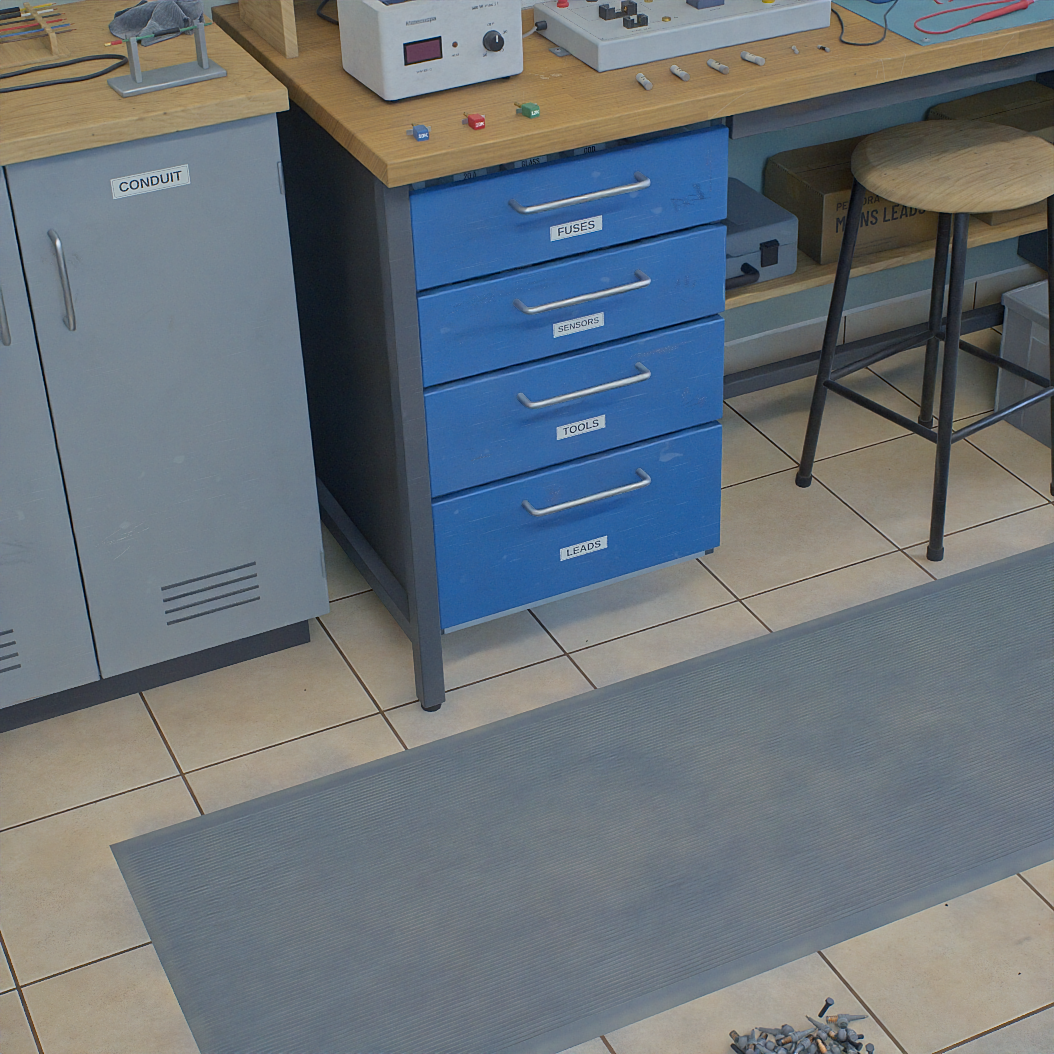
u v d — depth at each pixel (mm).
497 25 2518
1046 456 3387
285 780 2723
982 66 2717
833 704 2820
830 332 3167
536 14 2715
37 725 2847
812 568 3121
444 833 2615
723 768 2706
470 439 2642
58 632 2722
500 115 2468
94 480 2633
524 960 2411
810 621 2997
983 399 3563
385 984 2385
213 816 2660
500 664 2934
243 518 2765
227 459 2708
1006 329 3416
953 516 3236
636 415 2747
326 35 2753
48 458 2587
